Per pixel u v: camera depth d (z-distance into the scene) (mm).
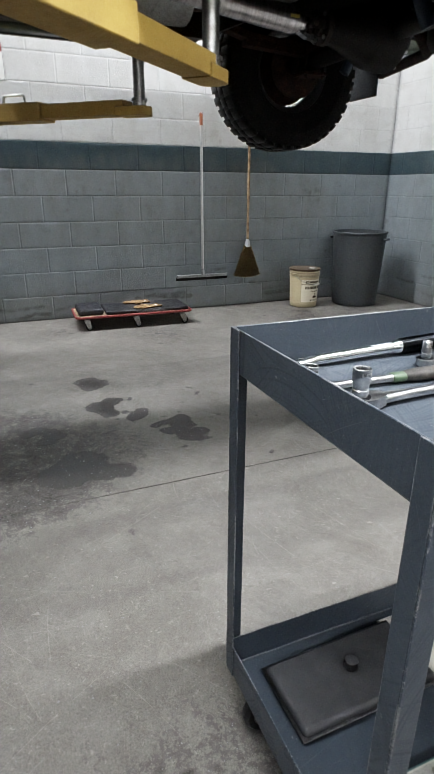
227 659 1104
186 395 2924
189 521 1823
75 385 3062
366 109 5054
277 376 729
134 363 3449
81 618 1411
